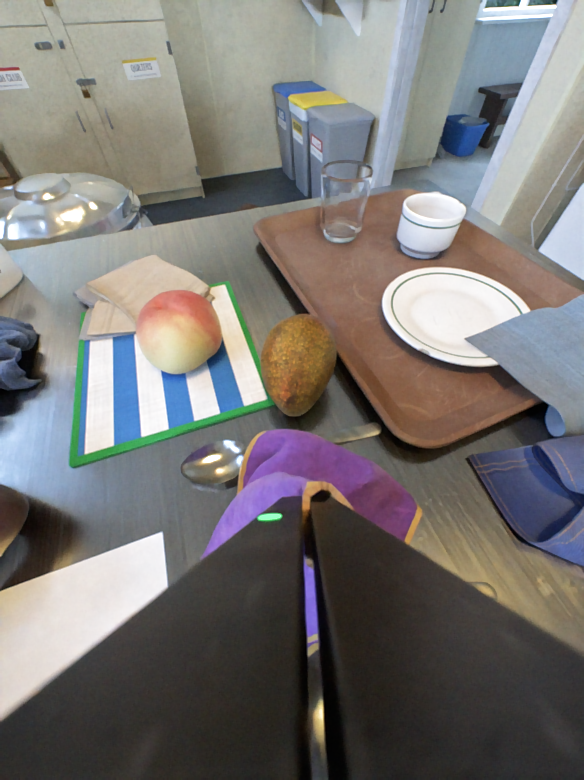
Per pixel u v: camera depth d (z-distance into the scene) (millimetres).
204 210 2509
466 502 253
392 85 1812
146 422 296
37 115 1948
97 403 310
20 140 2005
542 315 354
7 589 219
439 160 3122
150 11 1795
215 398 312
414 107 2567
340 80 2283
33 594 218
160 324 278
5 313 399
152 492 260
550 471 263
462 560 228
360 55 2007
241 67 2424
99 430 291
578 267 1305
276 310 398
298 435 266
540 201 1421
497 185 1403
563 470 238
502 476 263
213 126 2638
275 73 2519
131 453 281
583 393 283
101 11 1737
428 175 2897
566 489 253
